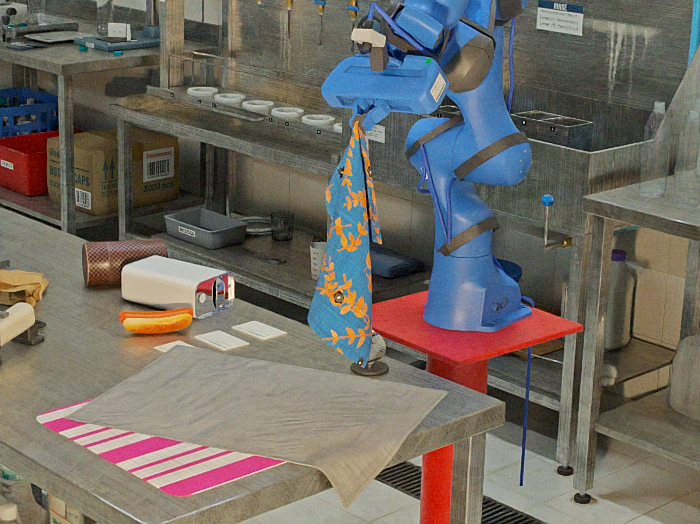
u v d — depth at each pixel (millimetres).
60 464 2186
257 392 2461
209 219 5524
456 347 2877
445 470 3064
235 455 2229
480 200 2966
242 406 2403
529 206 4017
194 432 2301
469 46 2381
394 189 5259
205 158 5885
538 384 4174
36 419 2338
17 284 2820
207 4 5823
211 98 5337
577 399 4072
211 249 5303
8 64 6937
